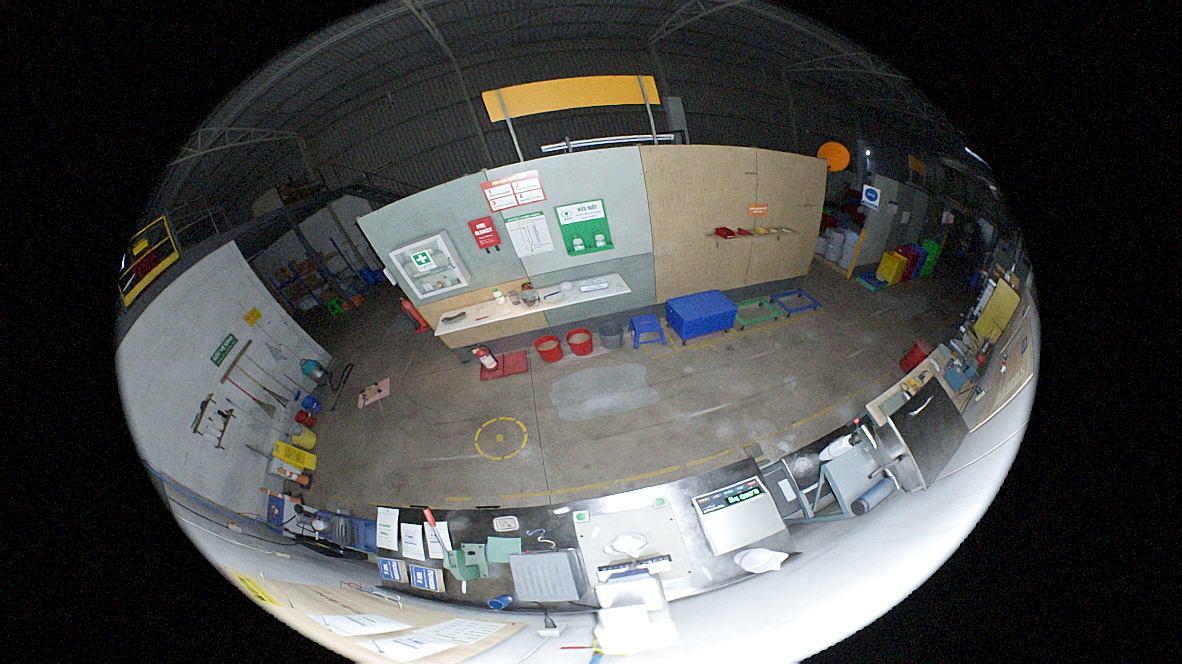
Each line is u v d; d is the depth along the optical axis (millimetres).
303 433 2216
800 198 1949
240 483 1045
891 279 2573
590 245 2201
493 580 718
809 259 2626
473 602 590
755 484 880
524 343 3002
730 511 787
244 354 1937
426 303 2369
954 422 277
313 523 870
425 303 2366
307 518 943
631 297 2733
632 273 2504
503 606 535
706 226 2185
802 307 2645
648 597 288
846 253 2892
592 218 2007
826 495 1058
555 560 708
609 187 1821
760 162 1655
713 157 1640
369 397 2875
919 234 2287
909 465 330
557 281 2450
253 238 2638
